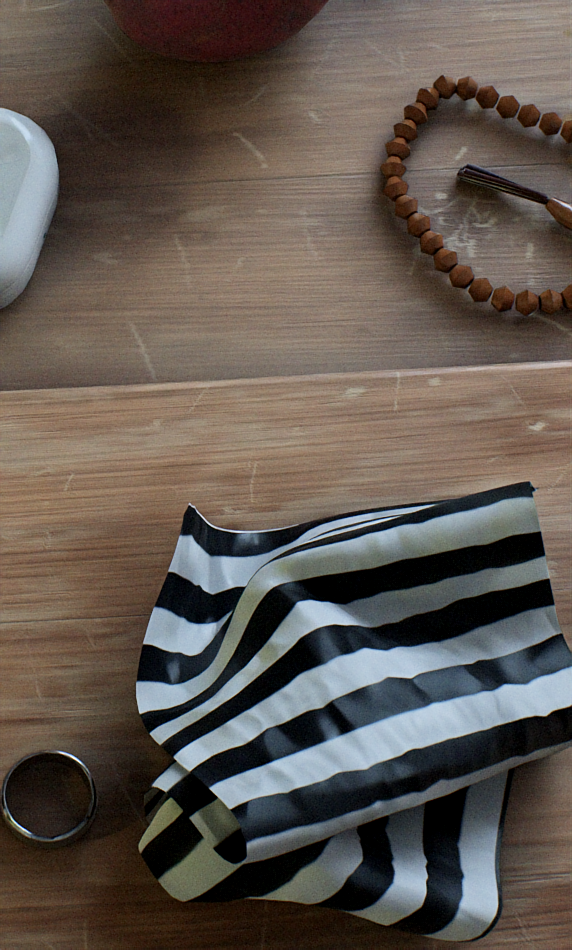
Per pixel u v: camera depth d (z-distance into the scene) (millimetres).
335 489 670
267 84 772
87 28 782
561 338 731
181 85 772
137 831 626
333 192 754
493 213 750
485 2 786
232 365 727
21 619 653
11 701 642
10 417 680
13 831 622
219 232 747
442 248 737
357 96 770
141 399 683
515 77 773
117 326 733
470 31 781
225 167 758
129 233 747
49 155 733
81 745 637
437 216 750
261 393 684
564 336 731
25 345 730
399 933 613
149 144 762
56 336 731
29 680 645
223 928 614
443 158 759
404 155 753
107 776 633
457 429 678
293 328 732
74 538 664
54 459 675
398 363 727
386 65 775
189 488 670
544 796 630
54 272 741
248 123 765
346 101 769
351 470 673
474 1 787
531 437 677
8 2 787
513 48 778
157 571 659
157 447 676
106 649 649
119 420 680
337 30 781
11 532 665
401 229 748
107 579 658
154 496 669
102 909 617
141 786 632
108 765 634
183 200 753
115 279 740
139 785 632
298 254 744
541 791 630
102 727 639
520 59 776
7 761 635
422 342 730
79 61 776
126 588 657
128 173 757
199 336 731
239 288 739
